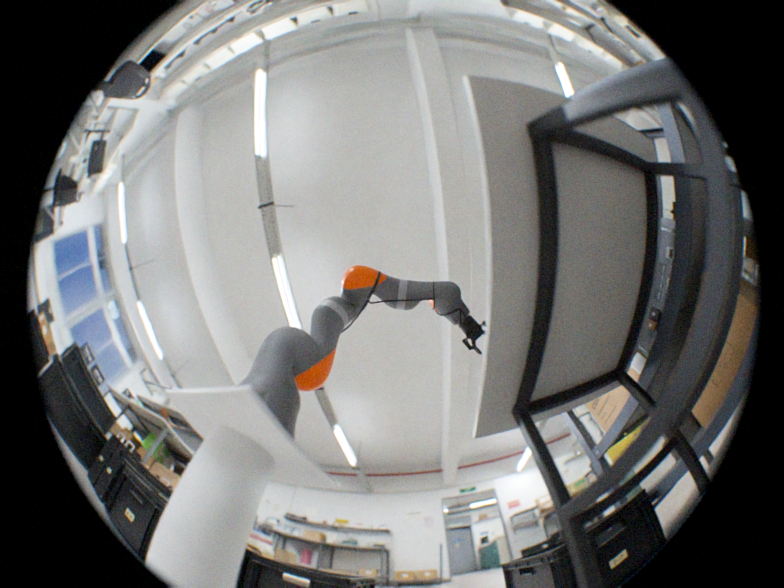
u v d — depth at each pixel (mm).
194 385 3787
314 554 2112
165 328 3231
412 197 2496
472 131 2166
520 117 248
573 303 363
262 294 2936
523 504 2889
